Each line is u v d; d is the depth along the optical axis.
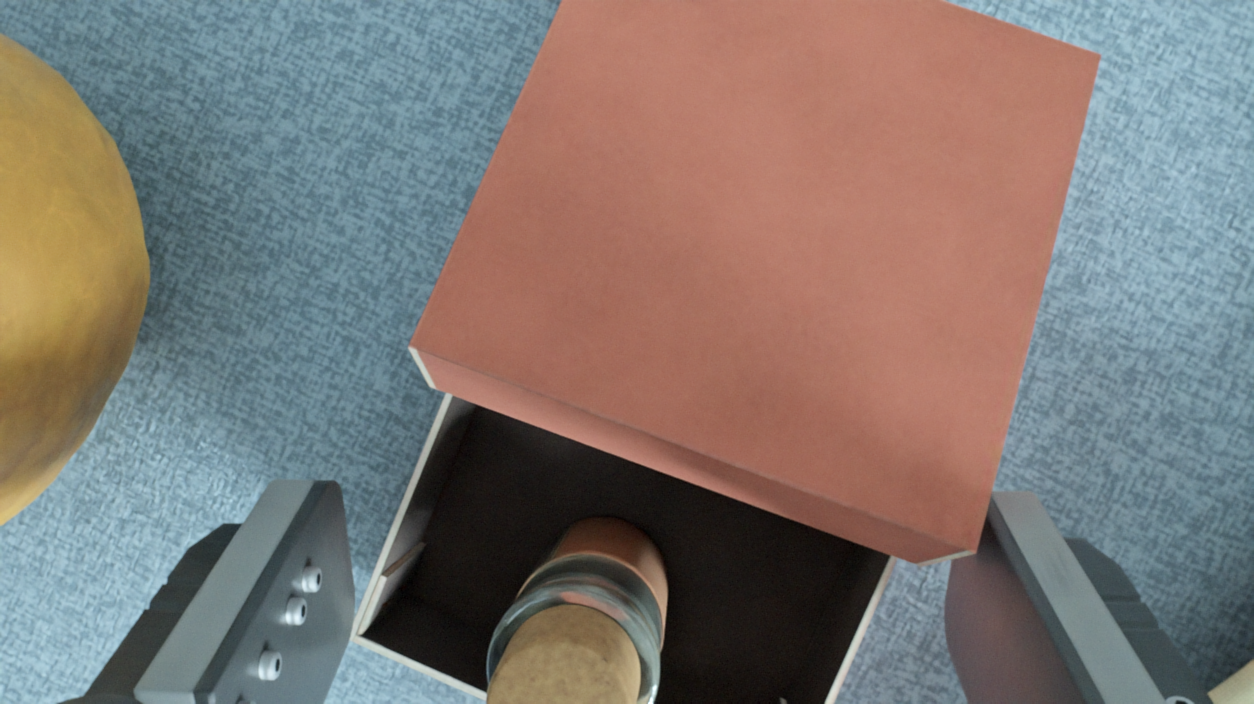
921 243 0.113
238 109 0.145
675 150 0.115
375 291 0.145
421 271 0.144
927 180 0.115
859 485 0.105
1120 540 0.139
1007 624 0.101
